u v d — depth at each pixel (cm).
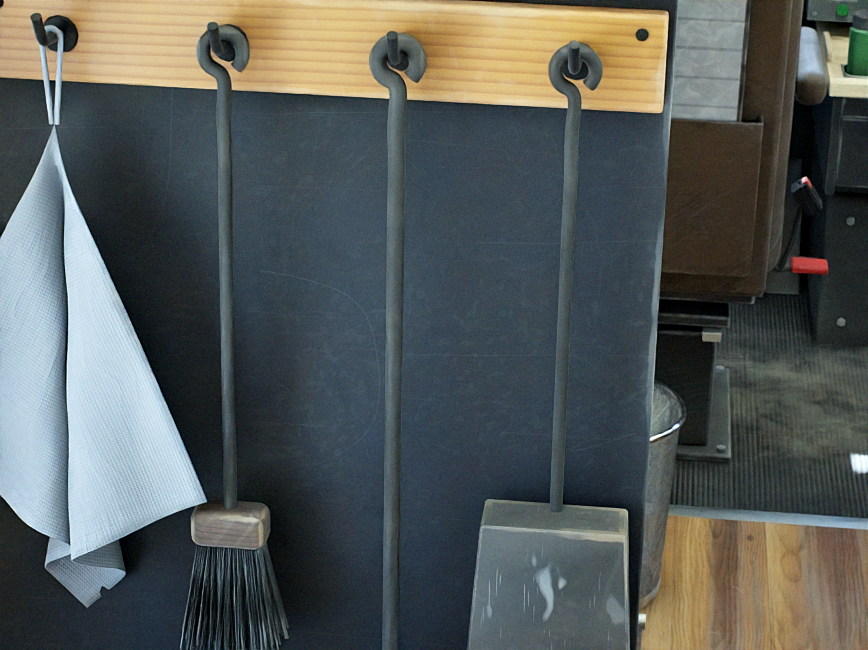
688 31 328.9
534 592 136.5
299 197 133.1
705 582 340.5
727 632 326.3
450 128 130.3
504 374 136.1
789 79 337.8
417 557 141.9
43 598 146.3
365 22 126.7
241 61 126.2
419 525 140.9
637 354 134.6
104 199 134.6
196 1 127.4
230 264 131.1
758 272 353.4
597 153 129.9
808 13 434.5
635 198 130.7
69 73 130.0
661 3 126.0
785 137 343.4
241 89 129.2
